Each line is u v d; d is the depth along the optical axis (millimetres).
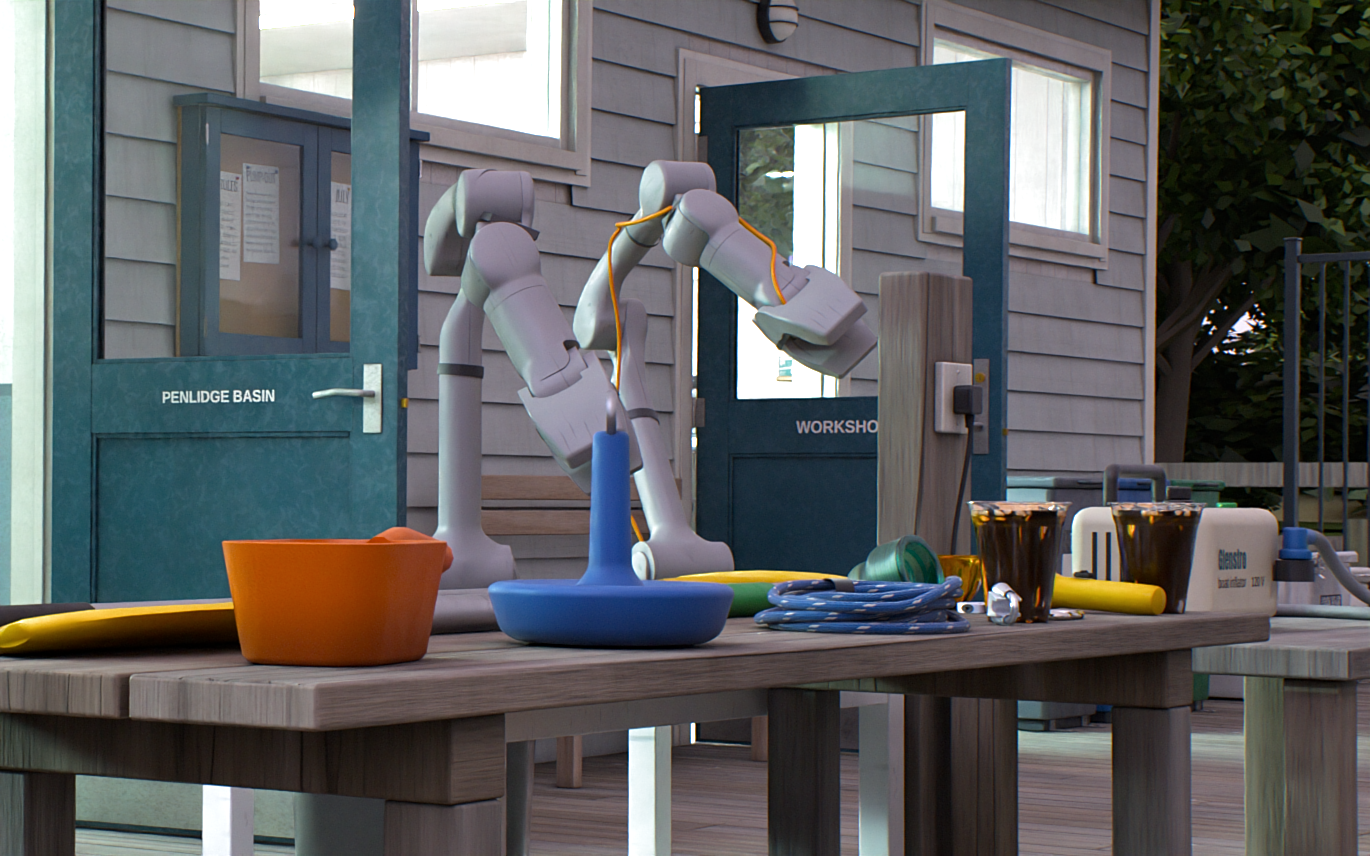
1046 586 2930
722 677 2306
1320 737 3390
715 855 6655
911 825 3639
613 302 3662
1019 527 2917
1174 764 3099
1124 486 10777
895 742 3617
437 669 2051
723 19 9820
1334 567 3925
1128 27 12563
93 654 2215
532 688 2086
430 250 3199
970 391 3655
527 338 2903
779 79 10109
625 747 9325
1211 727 10699
